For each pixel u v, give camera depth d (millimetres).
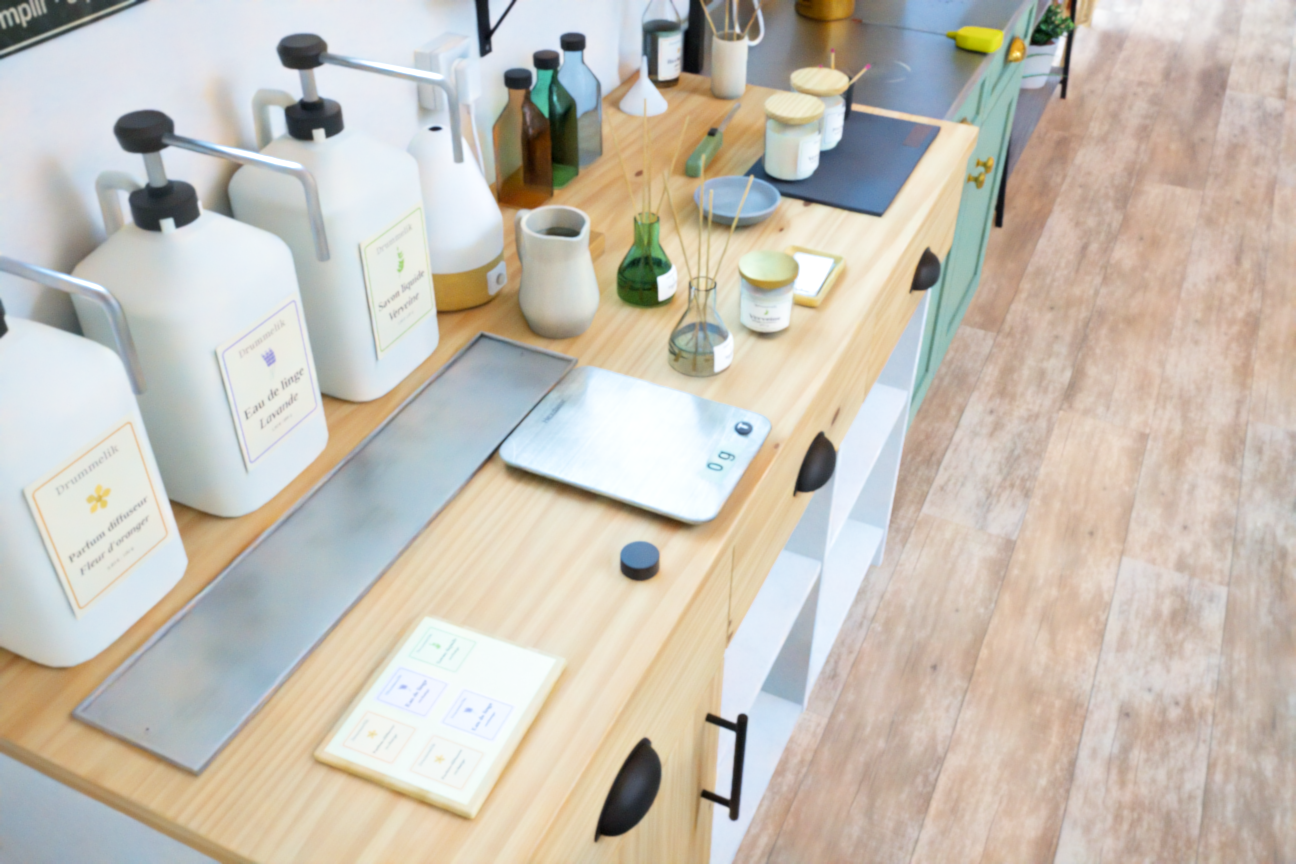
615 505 1066
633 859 1073
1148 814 1853
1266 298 3080
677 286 1367
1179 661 2101
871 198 1530
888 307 1496
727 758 1810
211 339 936
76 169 967
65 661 900
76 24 921
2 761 890
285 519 1041
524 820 809
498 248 1313
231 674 905
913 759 1930
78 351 844
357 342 1133
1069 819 1844
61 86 933
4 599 866
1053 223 3394
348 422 1158
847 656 2102
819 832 1821
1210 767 1923
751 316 1266
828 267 1390
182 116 1055
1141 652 2116
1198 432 2626
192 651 923
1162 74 4308
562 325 1256
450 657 912
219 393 965
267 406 1018
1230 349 2889
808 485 1273
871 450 1896
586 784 856
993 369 2812
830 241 1456
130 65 989
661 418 1139
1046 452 2565
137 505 907
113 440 866
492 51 1483
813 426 1277
